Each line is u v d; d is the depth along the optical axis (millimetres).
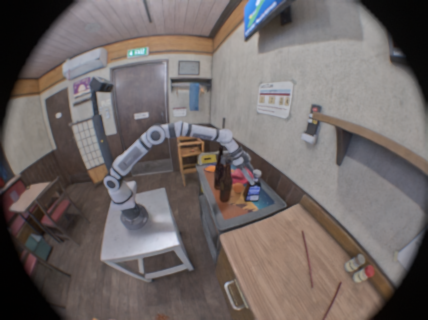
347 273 152
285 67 439
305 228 370
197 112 1848
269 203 592
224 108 1328
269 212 538
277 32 366
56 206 479
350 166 264
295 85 428
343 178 294
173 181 1979
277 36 382
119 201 409
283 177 630
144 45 996
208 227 769
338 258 216
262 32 458
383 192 138
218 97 1461
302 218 418
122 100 1361
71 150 1226
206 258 925
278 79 515
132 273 436
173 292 597
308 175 464
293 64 388
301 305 132
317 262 235
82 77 802
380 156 150
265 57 539
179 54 1261
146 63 1178
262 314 138
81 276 371
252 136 889
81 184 1535
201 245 1048
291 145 547
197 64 1424
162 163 2153
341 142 219
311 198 443
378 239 118
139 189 1709
